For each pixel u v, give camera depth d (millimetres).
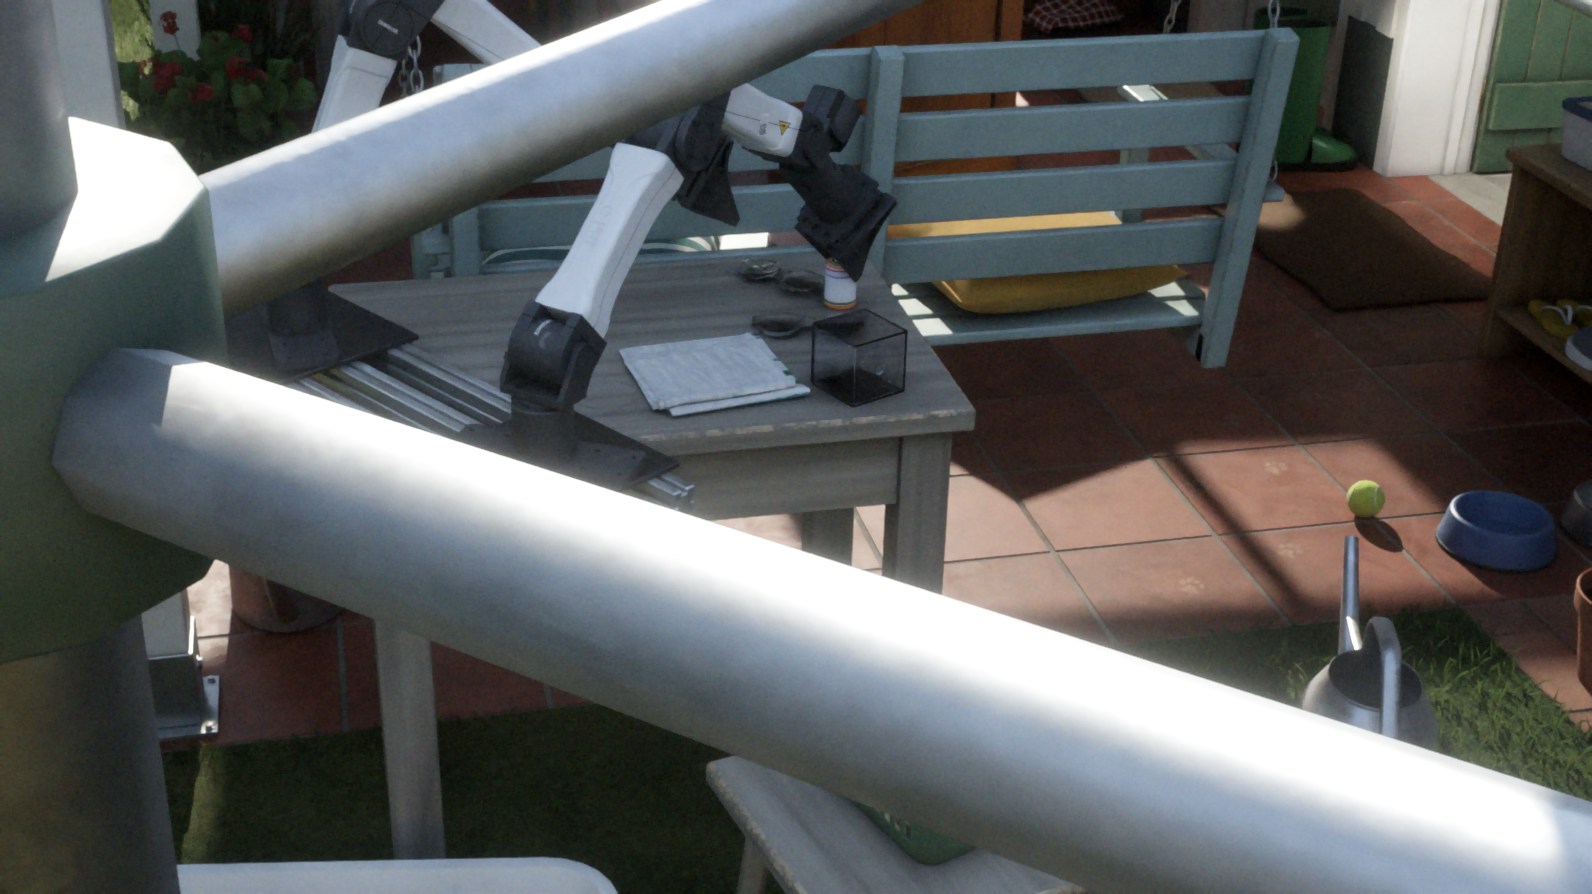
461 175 379
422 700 2322
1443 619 3339
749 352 2398
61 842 322
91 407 273
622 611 232
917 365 2399
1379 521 3629
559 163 409
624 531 238
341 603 260
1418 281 4631
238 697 3056
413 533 247
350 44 2201
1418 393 4112
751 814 2098
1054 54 2906
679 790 2877
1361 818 194
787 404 2297
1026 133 2975
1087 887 212
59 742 315
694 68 437
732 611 226
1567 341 4002
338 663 3147
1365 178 5272
